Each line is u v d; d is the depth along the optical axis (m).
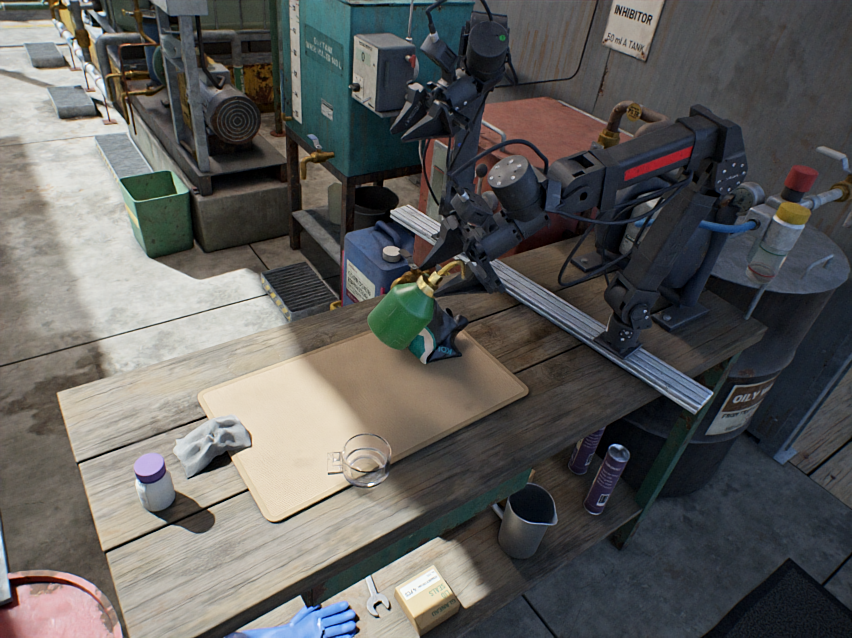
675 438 1.500
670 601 1.693
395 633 1.327
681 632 1.626
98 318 2.363
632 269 1.026
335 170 2.267
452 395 1.003
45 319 2.324
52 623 0.947
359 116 2.089
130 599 0.689
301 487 0.828
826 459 2.236
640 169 0.852
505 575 1.464
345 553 0.763
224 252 2.828
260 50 4.002
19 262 2.591
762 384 1.675
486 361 1.081
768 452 2.180
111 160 3.297
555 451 0.975
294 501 0.810
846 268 1.561
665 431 1.780
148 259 2.715
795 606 1.722
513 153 1.507
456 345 1.107
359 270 2.195
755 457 2.168
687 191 0.936
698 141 0.850
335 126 2.165
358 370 1.025
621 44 2.197
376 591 1.390
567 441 0.980
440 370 1.049
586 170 0.826
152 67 3.349
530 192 0.811
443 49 0.888
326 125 2.223
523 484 1.107
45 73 4.423
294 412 0.935
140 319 2.386
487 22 0.907
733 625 1.656
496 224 0.852
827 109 1.715
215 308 2.498
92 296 2.465
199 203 2.640
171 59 2.462
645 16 2.089
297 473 0.846
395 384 1.009
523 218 0.840
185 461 0.832
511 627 1.585
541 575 1.475
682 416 1.462
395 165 2.304
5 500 1.709
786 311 1.483
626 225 1.255
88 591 0.983
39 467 1.806
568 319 1.184
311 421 0.924
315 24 2.073
